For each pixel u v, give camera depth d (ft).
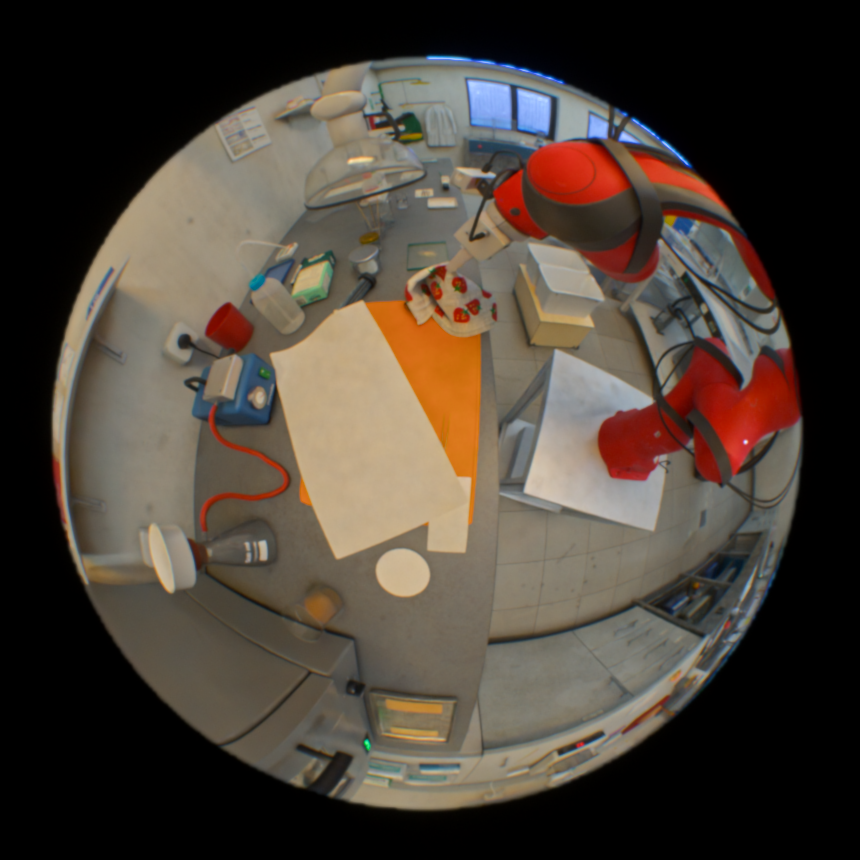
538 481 1.578
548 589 3.406
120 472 0.522
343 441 1.267
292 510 1.215
